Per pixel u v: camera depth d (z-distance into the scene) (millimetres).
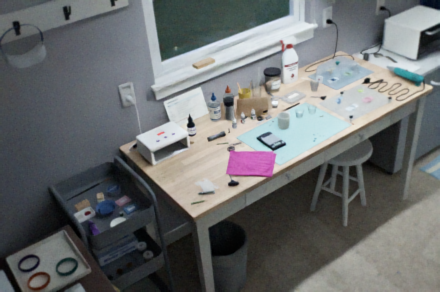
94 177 2347
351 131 2333
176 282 2661
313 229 2897
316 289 2548
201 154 2282
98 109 2247
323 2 2796
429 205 2975
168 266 2315
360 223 2904
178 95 2479
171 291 2414
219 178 2128
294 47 2815
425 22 2947
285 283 2596
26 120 2066
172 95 2457
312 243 2809
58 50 2019
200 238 2054
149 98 2385
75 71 2102
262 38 2699
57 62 2038
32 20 1888
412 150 2816
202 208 1982
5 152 2071
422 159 3339
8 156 2087
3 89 1954
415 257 2661
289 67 2697
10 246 2279
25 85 2000
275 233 2897
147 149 2219
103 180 2358
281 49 2743
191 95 2515
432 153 3383
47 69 2026
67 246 1778
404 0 3226
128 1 2107
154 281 2550
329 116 2449
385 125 2554
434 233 2789
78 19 1994
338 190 3157
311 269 2657
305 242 2819
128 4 2094
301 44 2837
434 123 3200
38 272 1687
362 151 2706
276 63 2785
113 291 1600
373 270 2615
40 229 2337
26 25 1883
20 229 2273
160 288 2510
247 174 2120
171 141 2240
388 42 3076
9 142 2063
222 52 2585
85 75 2137
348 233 2847
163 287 2486
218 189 2069
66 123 2182
